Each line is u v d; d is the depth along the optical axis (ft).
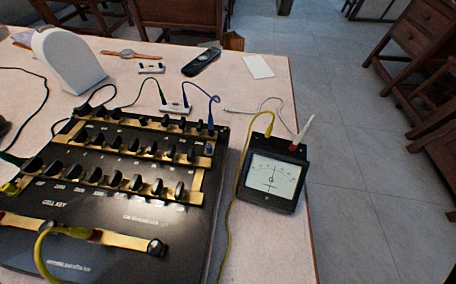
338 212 3.508
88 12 8.520
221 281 0.845
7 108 1.515
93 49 2.157
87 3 6.419
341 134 4.738
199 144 1.019
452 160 3.564
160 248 0.650
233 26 8.900
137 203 0.810
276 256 0.910
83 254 0.690
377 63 6.144
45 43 1.305
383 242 3.216
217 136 1.049
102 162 0.935
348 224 3.379
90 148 0.955
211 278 0.851
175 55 2.111
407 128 4.915
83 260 0.679
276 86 1.782
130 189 0.734
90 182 0.759
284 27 8.962
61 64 1.432
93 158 0.948
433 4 4.545
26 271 0.658
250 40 7.989
